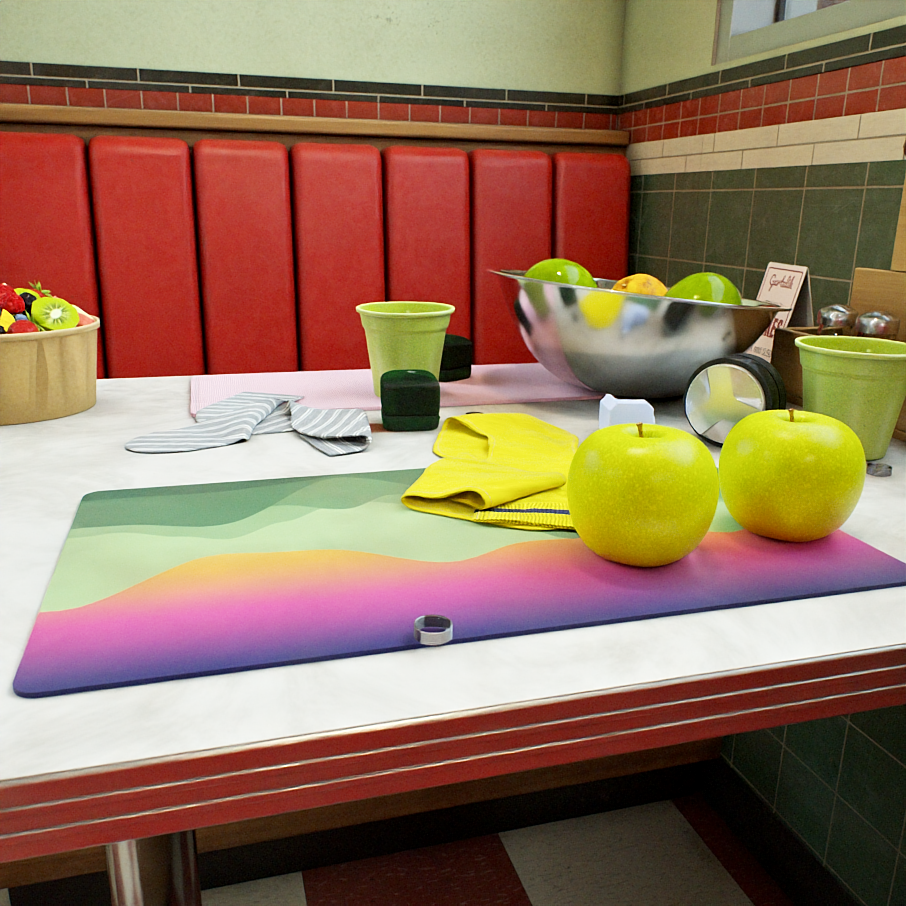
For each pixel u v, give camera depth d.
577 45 1.509
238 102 1.381
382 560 0.453
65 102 1.313
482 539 0.484
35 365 0.715
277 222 1.335
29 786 0.283
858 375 0.629
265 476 0.597
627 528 0.425
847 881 1.105
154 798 0.297
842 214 1.036
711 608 0.408
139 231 1.282
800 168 1.102
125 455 0.640
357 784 0.317
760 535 0.491
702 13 1.290
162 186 1.279
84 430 0.708
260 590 0.416
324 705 0.326
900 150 0.945
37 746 0.299
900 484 0.603
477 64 1.470
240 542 0.474
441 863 1.277
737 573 0.444
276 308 1.358
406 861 1.280
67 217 1.251
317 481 0.580
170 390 0.862
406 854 1.294
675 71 1.372
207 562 0.447
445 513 0.519
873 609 0.413
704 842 1.328
